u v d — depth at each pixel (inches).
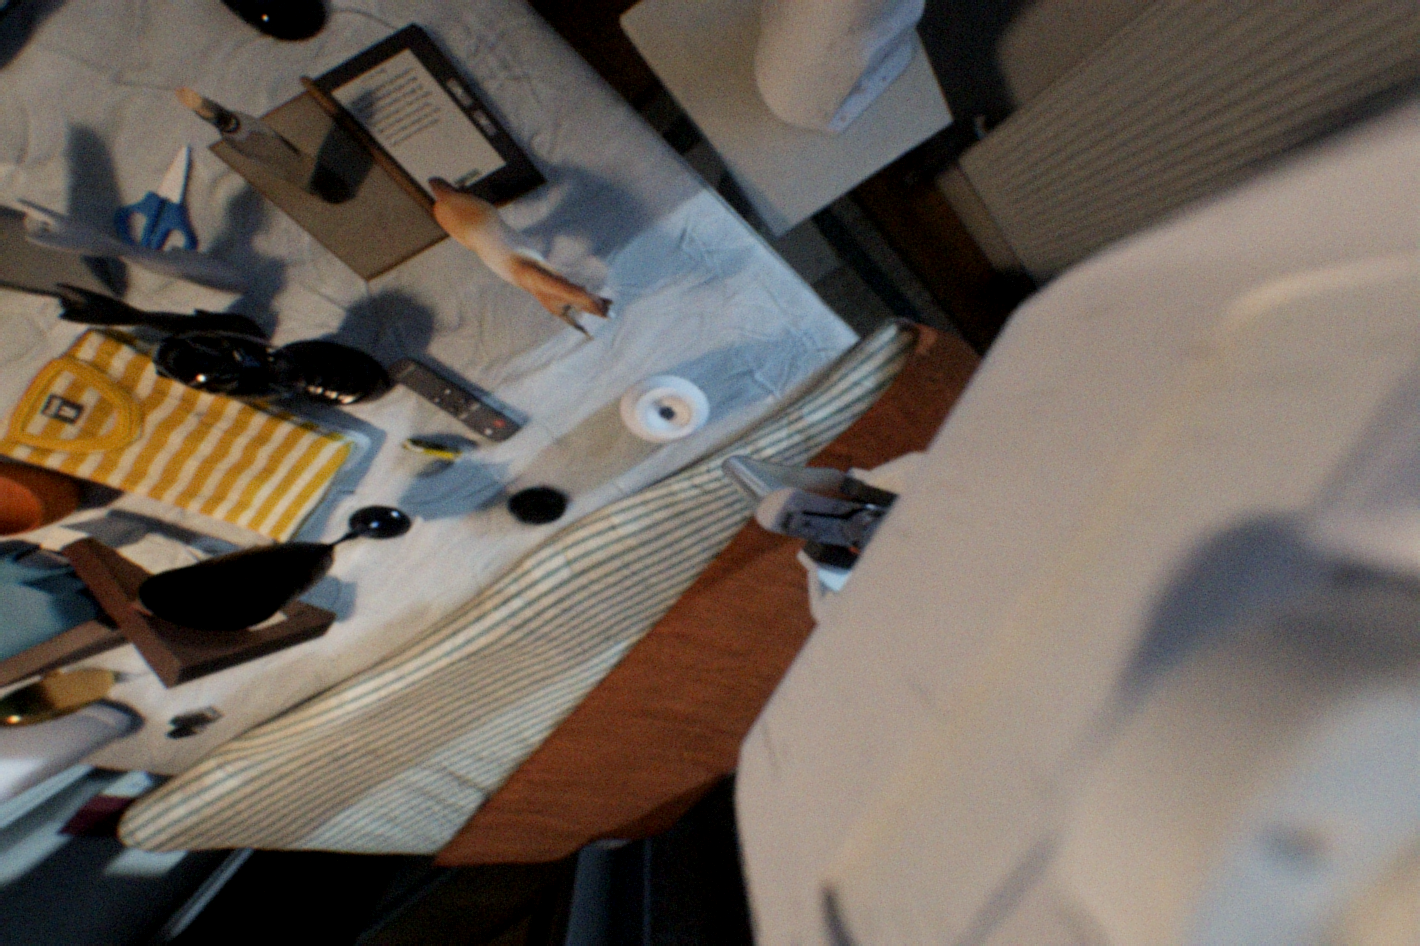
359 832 22.55
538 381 16.47
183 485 14.14
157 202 11.76
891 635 2.52
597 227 14.56
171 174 11.63
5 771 15.52
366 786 21.56
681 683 22.48
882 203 35.24
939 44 26.44
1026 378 2.54
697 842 57.70
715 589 19.84
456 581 19.68
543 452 17.82
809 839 2.32
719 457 15.87
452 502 17.89
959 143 31.39
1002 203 30.90
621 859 62.28
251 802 19.50
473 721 20.96
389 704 17.72
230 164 11.82
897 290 38.80
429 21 11.50
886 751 2.14
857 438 16.89
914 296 39.45
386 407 15.66
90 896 39.67
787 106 15.79
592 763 24.02
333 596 18.72
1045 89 23.16
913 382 16.15
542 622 17.94
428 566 19.01
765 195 17.52
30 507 14.19
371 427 15.85
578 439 17.91
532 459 17.85
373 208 12.90
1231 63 18.35
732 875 54.73
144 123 11.21
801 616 22.11
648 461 19.10
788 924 2.16
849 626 2.97
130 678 18.47
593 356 16.49
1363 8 15.29
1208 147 21.29
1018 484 2.20
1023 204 30.07
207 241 12.54
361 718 17.81
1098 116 22.91
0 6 9.43
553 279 10.39
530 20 12.04
